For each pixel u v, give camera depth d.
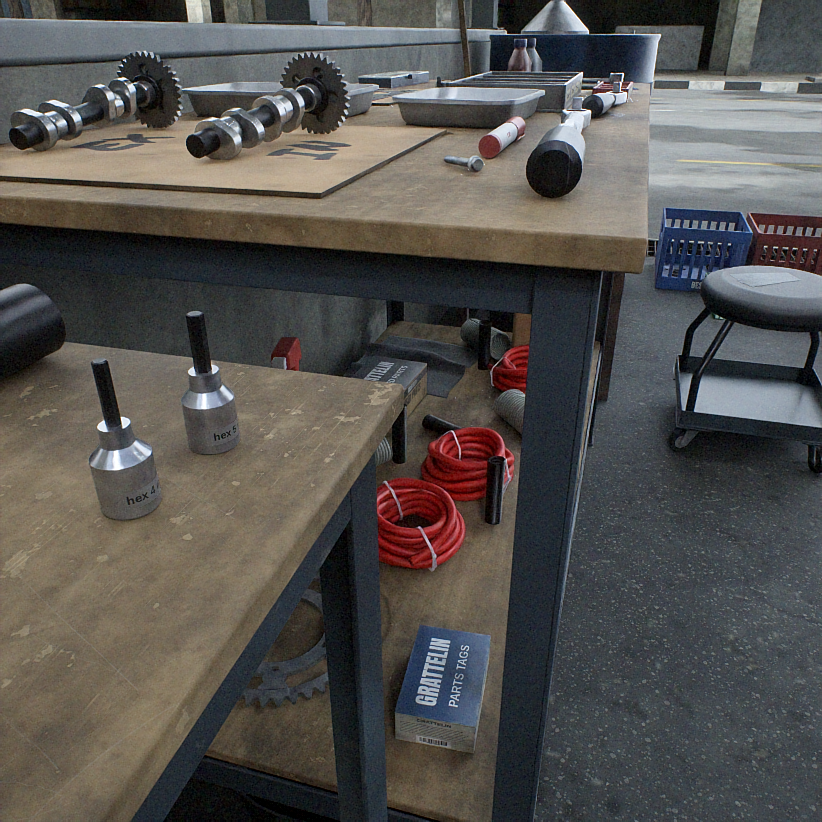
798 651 1.156
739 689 1.089
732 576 1.316
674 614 1.230
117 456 0.202
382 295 0.420
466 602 0.885
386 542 0.931
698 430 1.645
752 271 1.670
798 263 2.620
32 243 0.475
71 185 0.462
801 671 1.120
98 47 0.771
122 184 0.453
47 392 0.285
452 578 0.924
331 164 0.510
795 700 1.071
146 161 0.523
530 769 0.568
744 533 1.429
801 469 1.638
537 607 0.490
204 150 0.508
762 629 1.199
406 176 0.489
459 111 0.727
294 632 0.841
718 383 1.850
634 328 2.422
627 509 1.501
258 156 0.544
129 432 0.204
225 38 1.000
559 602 0.482
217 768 0.706
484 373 1.481
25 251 0.479
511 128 0.606
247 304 1.167
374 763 0.370
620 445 1.735
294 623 0.854
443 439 1.135
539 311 0.393
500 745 0.565
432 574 0.931
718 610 1.238
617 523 1.459
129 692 0.155
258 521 0.210
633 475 1.617
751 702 1.068
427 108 0.736
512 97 0.858
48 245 0.472
